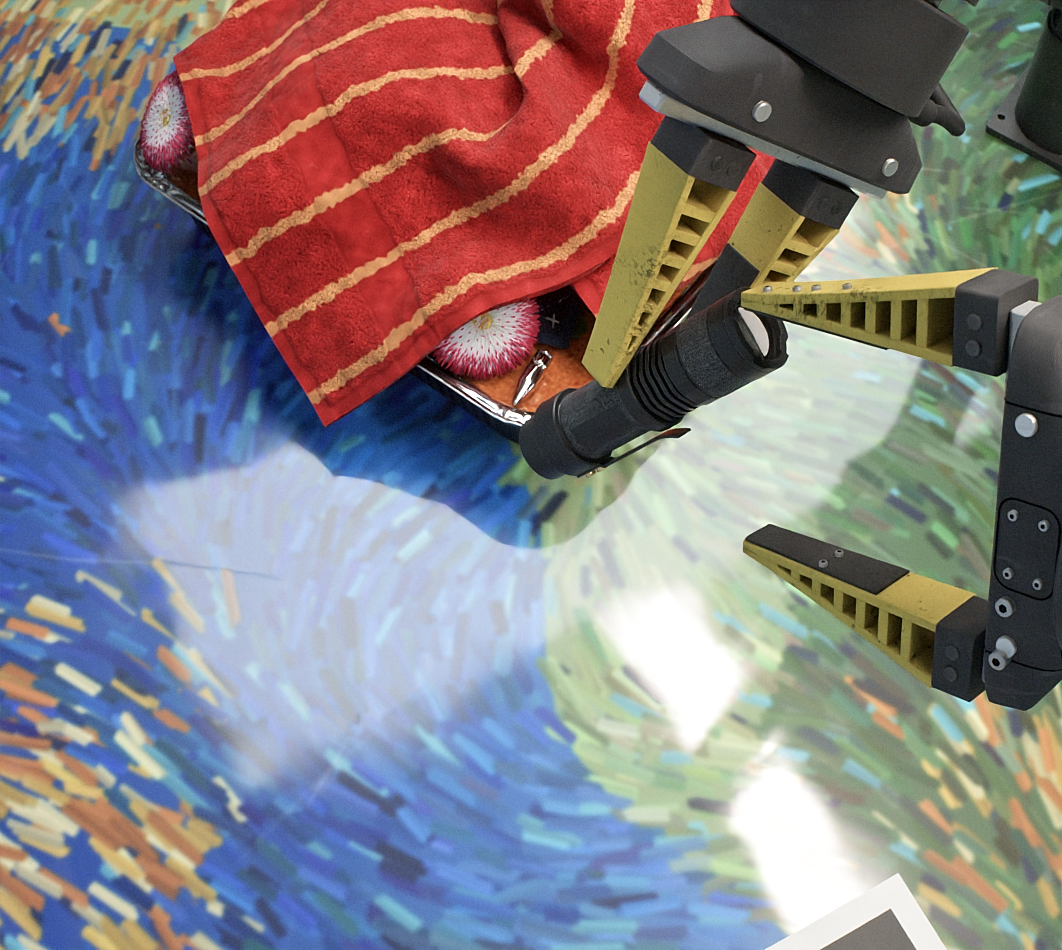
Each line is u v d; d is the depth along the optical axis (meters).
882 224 0.853
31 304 0.807
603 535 0.735
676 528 0.738
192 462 0.753
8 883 0.630
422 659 0.697
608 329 0.429
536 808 0.658
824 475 0.757
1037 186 0.876
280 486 0.746
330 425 0.767
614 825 0.655
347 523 0.736
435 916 0.630
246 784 0.661
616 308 0.425
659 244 0.405
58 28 0.935
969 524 0.743
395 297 0.720
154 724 0.675
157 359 0.788
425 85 0.709
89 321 0.801
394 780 0.664
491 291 0.700
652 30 0.717
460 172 0.704
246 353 0.791
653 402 0.431
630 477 0.754
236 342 0.795
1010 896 0.638
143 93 0.900
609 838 0.651
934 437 0.772
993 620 0.354
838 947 0.625
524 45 0.717
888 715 0.686
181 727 0.674
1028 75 0.874
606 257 0.704
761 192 0.435
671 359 0.421
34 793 0.654
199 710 0.679
